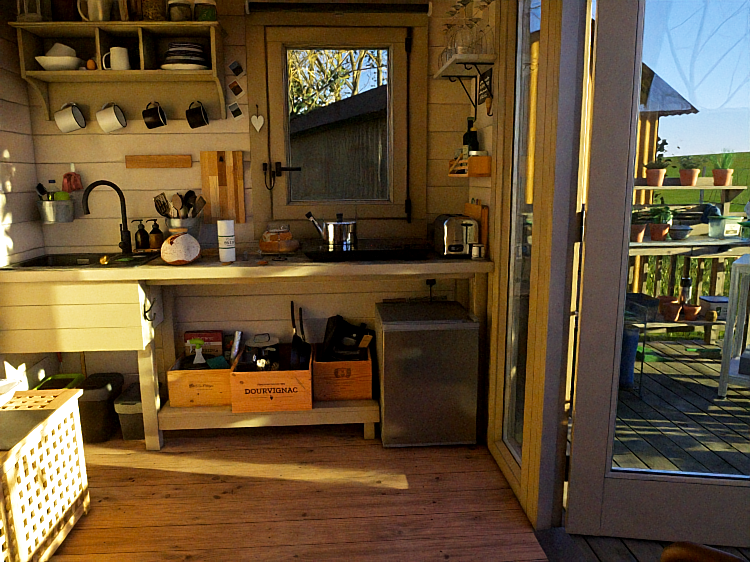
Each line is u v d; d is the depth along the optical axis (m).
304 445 2.759
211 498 2.306
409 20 2.848
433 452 2.680
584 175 5.370
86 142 2.865
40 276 2.406
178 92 2.840
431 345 2.587
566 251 1.880
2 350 2.483
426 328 2.568
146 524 2.130
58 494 1.978
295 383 2.688
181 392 2.754
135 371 3.104
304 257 2.738
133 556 1.947
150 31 2.671
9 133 2.634
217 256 2.802
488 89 2.516
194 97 2.849
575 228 1.880
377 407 2.761
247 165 2.943
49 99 2.802
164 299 2.964
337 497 2.307
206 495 2.328
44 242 2.943
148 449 2.710
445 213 3.065
